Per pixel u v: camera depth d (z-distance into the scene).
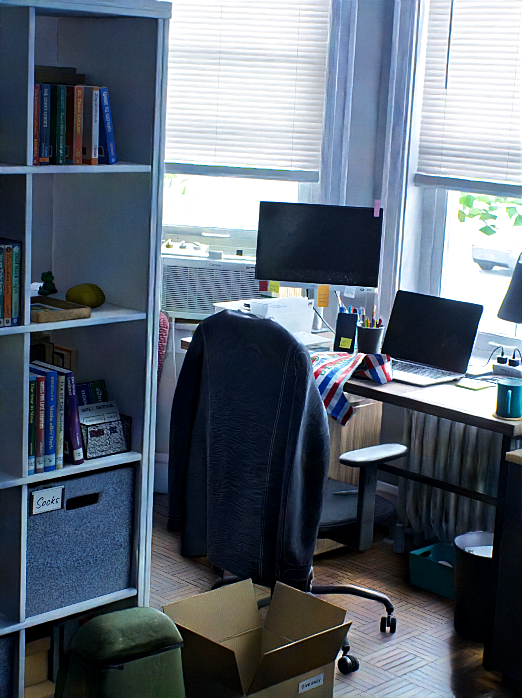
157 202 3.147
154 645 3.067
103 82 3.209
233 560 3.788
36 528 3.083
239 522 3.758
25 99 2.848
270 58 5.017
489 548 4.209
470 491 4.501
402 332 4.431
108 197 3.242
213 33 5.038
